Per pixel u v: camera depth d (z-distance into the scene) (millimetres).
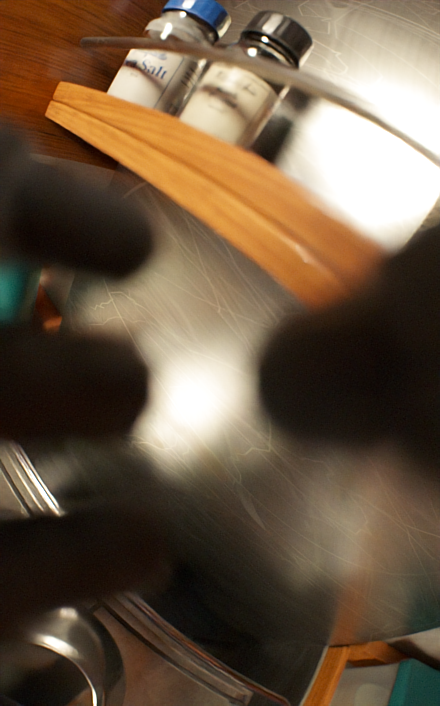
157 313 237
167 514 297
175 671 164
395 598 148
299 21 118
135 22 128
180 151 95
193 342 222
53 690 83
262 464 207
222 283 198
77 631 114
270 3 121
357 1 90
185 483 264
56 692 83
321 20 110
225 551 256
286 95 142
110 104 111
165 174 101
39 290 389
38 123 151
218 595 289
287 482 197
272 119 152
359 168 132
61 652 85
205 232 197
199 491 255
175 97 147
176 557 316
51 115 143
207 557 277
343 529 174
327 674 149
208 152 89
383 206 130
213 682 158
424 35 78
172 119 95
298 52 96
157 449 276
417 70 92
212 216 94
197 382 227
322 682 140
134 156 108
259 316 187
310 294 81
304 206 76
